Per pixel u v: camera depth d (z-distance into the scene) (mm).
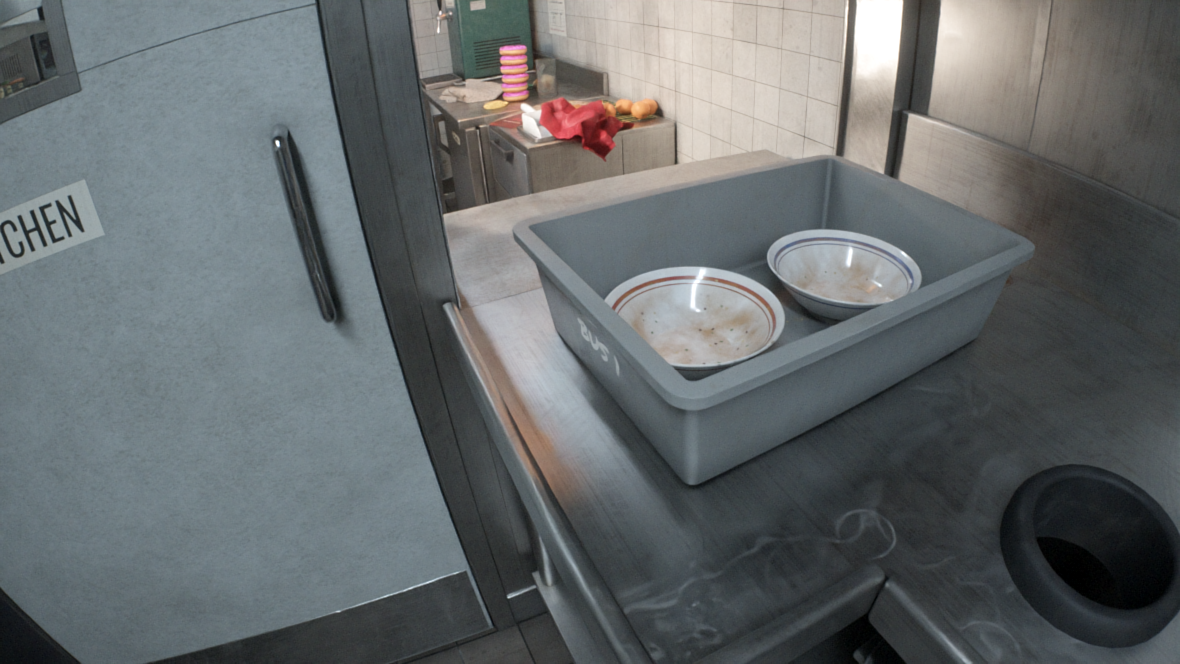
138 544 774
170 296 647
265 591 941
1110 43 653
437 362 885
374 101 655
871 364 602
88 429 658
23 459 616
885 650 792
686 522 532
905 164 1088
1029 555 428
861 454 587
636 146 1851
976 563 460
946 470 557
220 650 957
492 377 722
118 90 506
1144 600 413
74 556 720
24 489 633
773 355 488
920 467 564
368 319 798
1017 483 530
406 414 902
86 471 679
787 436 599
